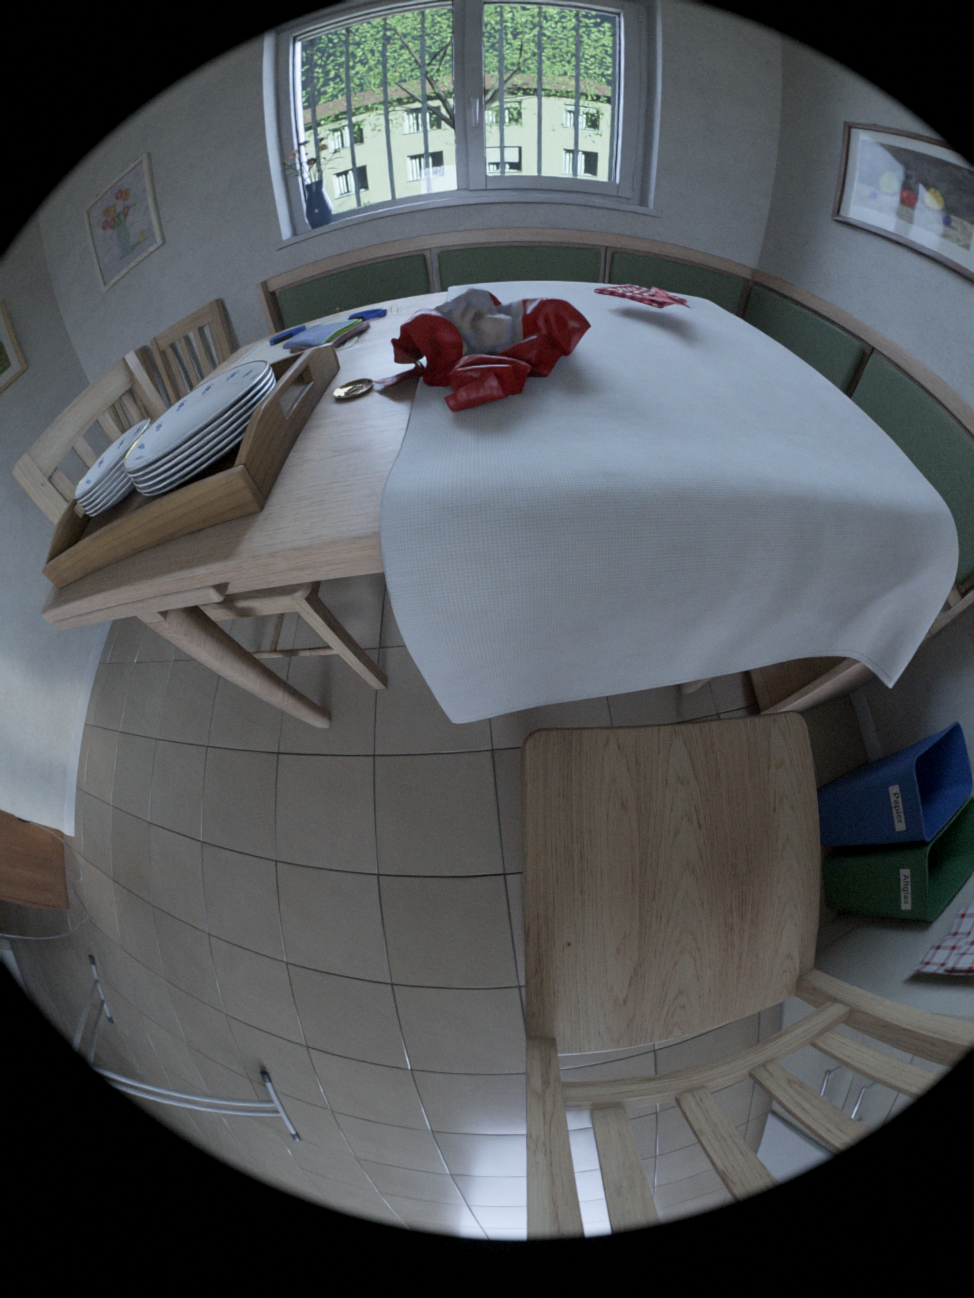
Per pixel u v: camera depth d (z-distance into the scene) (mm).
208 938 475
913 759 411
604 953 286
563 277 919
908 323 370
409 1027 446
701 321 519
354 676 944
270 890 610
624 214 737
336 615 1046
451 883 675
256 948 503
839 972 286
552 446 235
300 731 853
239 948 487
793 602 255
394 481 210
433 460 226
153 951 360
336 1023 417
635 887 329
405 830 738
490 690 313
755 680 861
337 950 550
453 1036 441
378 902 636
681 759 409
